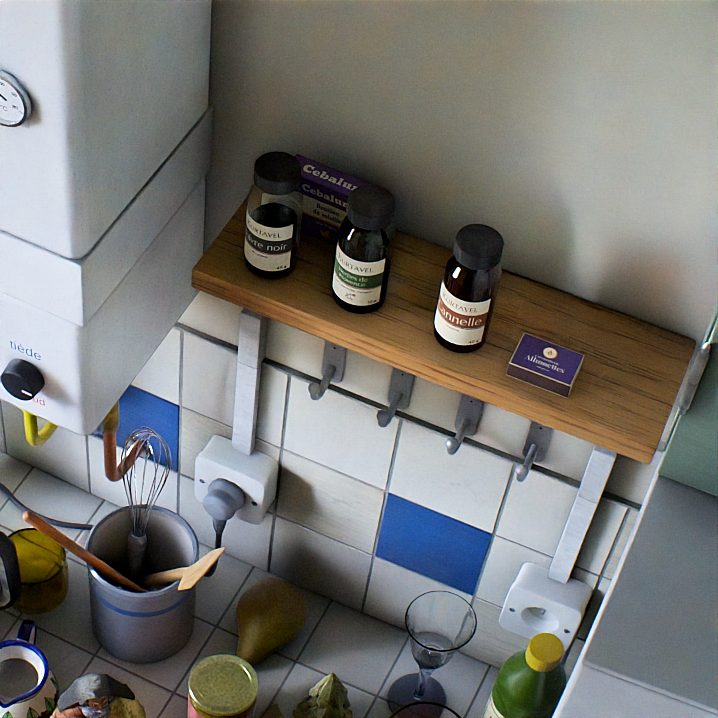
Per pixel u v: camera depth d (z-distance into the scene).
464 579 1.548
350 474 1.531
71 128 1.082
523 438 1.383
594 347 1.199
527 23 1.106
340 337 1.220
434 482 1.473
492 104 1.169
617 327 1.215
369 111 1.236
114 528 1.616
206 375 1.546
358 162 1.276
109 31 1.071
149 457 1.690
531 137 1.169
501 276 1.258
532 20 1.102
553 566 1.446
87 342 1.240
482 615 1.573
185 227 1.351
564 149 1.160
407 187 1.266
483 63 1.149
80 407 1.294
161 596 1.532
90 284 1.198
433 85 1.187
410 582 1.598
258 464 1.570
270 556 1.699
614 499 1.364
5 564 1.538
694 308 1.188
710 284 1.165
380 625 1.670
